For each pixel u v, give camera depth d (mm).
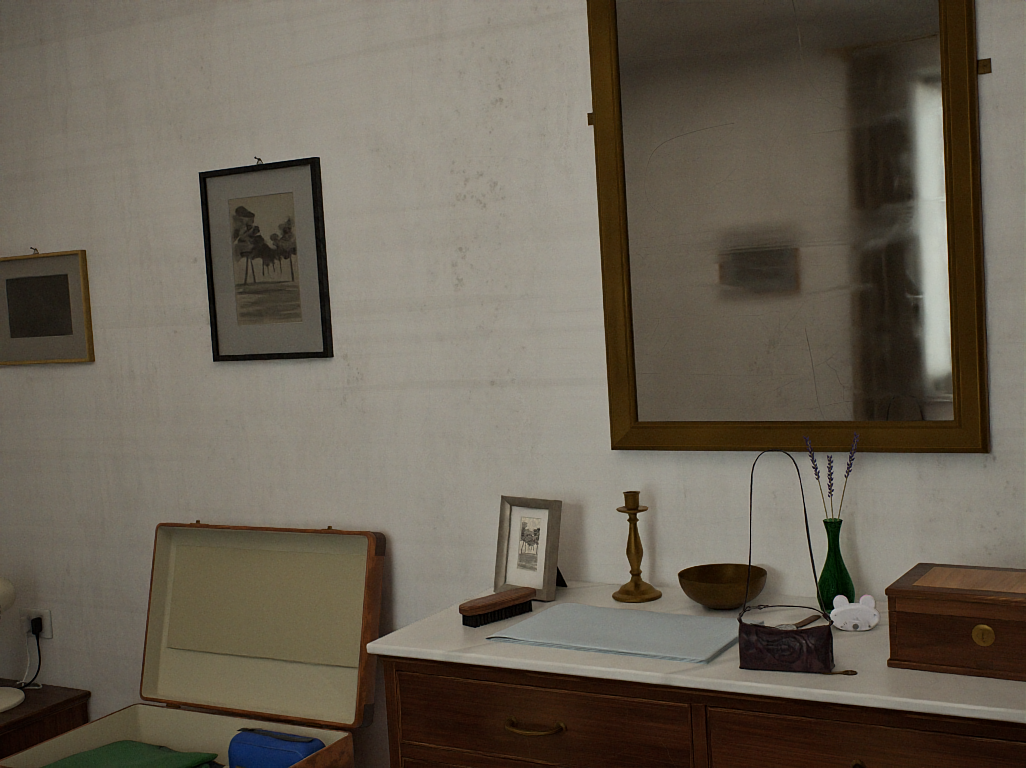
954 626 1828
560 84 2490
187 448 3062
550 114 2506
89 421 3218
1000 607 1791
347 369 2806
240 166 2903
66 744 2744
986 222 2127
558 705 2035
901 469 2232
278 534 2884
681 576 2327
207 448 3030
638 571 2391
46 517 3329
